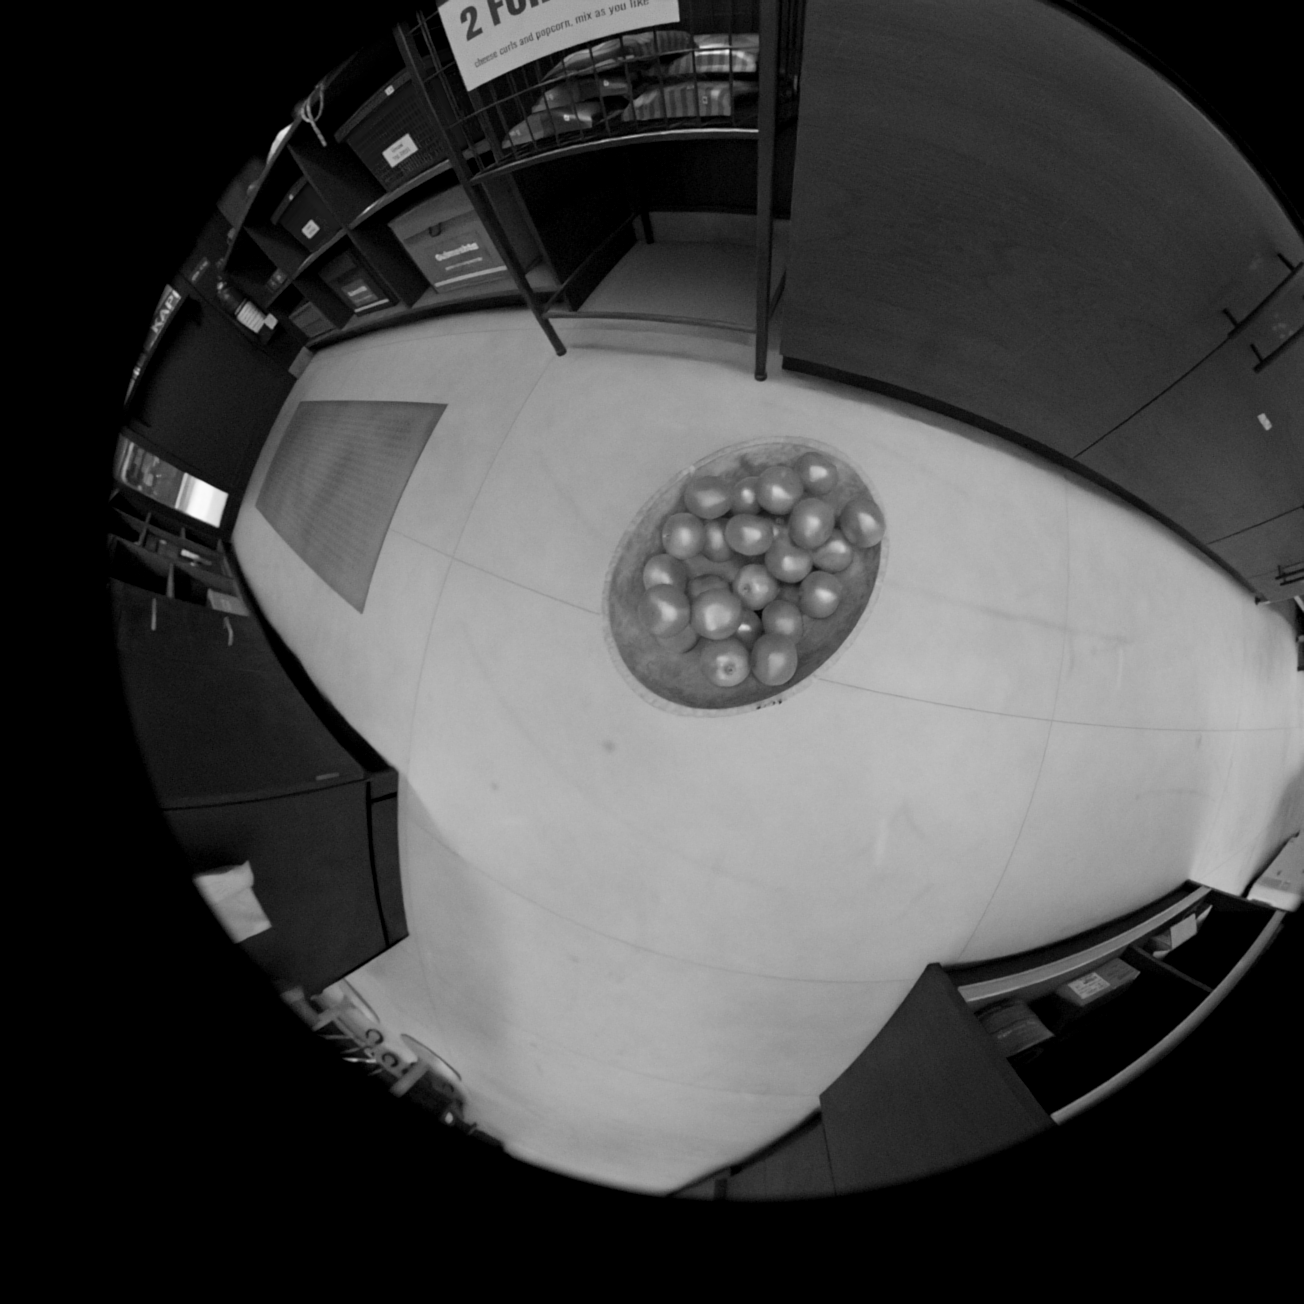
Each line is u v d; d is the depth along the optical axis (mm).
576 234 578
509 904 398
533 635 534
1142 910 310
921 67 95
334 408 700
